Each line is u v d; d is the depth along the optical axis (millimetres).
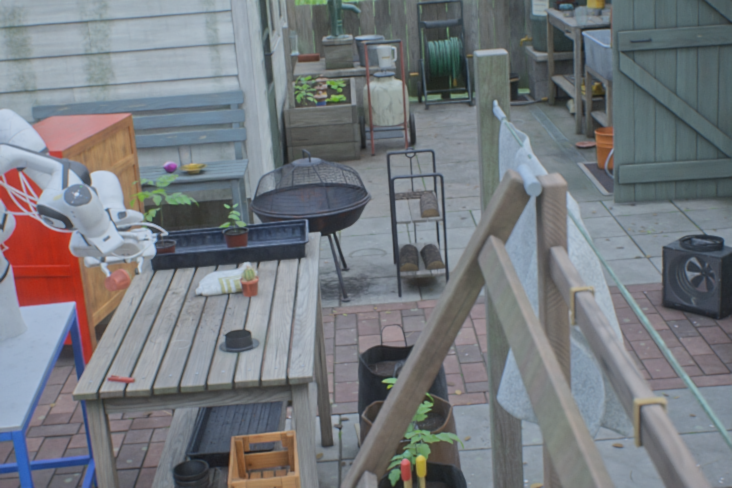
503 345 2380
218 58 7016
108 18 6925
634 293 5711
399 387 1006
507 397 1646
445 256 5807
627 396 702
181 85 7061
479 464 4165
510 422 2431
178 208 7274
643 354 4995
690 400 4539
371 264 6439
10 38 6952
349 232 7068
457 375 4923
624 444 4232
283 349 3181
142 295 3706
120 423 4708
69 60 7001
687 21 6874
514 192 950
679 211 7004
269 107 7854
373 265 6420
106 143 5514
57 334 3694
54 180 3091
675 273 5461
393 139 9517
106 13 6918
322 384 4308
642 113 7041
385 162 8756
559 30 10338
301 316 3416
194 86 7064
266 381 2995
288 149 8866
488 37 10960
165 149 7172
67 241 5172
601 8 9795
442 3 10873
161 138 7074
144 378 3057
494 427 2434
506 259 902
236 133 7076
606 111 8298
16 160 3094
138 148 7168
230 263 3945
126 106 7037
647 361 4921
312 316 3410
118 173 5621
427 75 10660
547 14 10164
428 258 5969
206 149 7177
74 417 4795
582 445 598
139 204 5878
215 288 3643
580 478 580
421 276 5842
